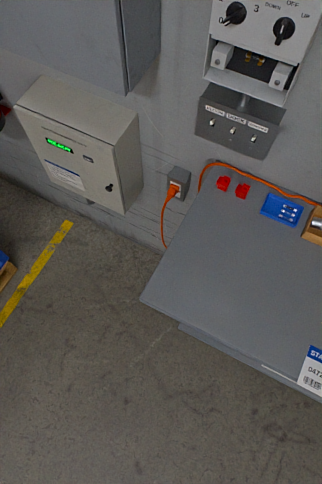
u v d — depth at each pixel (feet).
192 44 2.209
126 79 2.115
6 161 5.605
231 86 2.064
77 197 5.449
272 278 2.624
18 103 3.075
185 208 4.075
